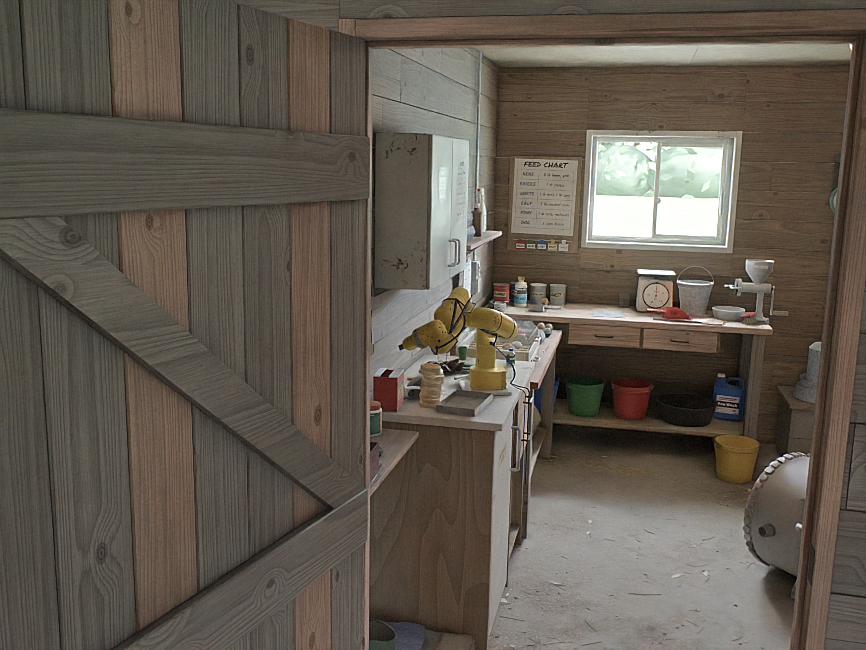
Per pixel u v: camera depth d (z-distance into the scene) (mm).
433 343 2997
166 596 1381
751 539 3776
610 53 4896
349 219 1791
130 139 1189
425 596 3183
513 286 5781
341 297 1791
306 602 1779
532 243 5800
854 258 1647
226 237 1433
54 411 1143
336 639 1912
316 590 1812
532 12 1710
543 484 4879
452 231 3487
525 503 4129
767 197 5443
